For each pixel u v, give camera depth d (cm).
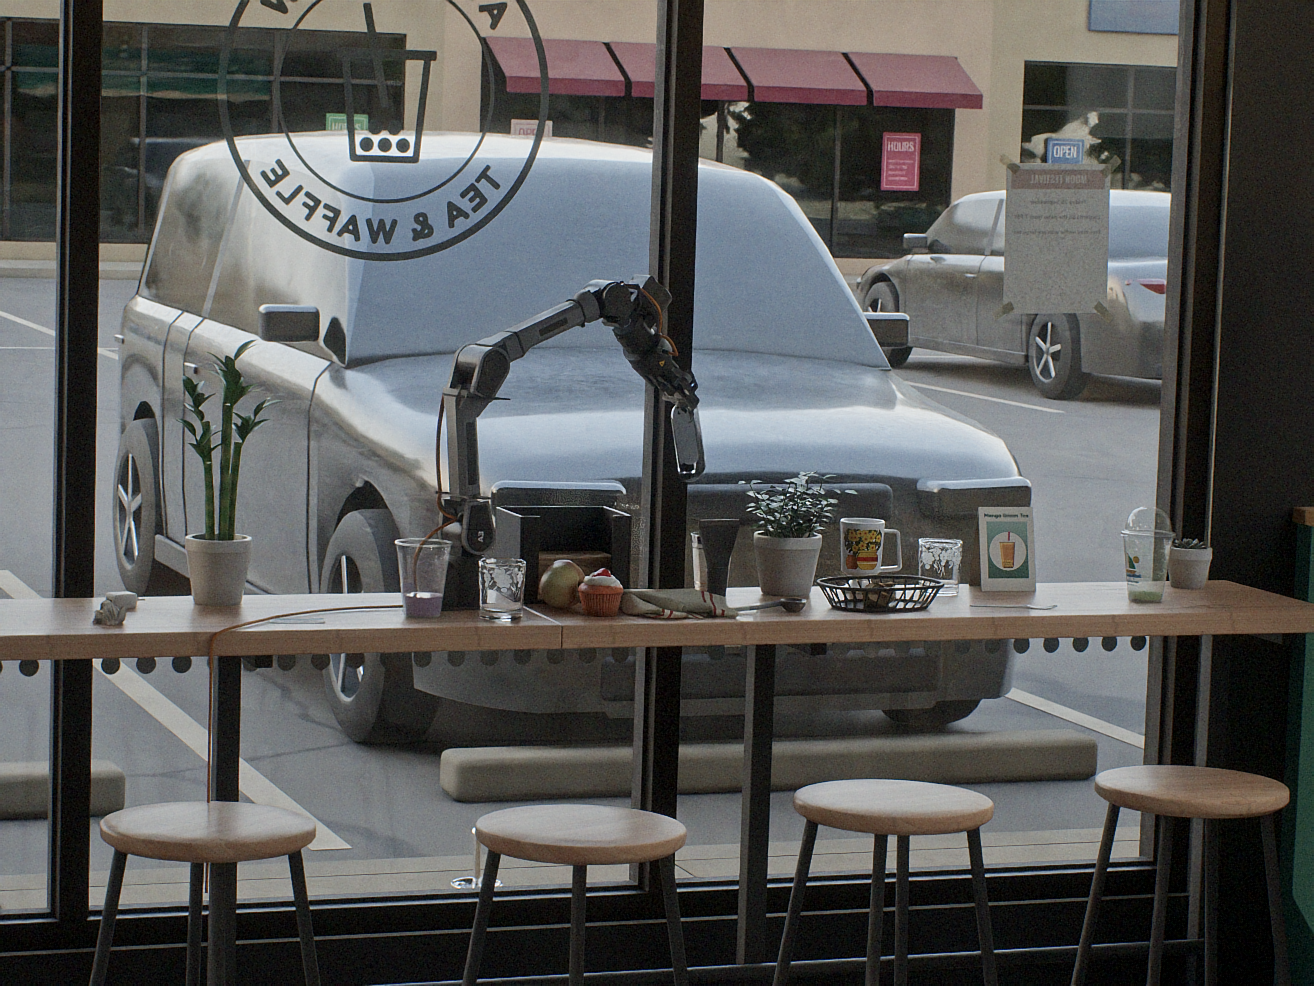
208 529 561.9
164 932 586.6
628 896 615.3
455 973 603.4
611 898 614.3
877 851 545.7
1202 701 632.7
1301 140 643.3
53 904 583.0
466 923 605.3
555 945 609.3
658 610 563.8
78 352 570.7
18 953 577.2
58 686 579.3
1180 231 644.3
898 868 574.5
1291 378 648.1
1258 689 653.0
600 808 540.5
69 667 575.9
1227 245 640.4
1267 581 651.2
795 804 556.4
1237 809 566.1
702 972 597.2
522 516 574.1
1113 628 587.8
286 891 764.3
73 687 576.5
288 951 592.4
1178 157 644.9
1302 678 650.6
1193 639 649.4
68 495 572.7
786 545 593.5
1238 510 647.3
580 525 592.5
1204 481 646.5
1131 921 649.0
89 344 571.1
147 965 584.0
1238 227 640.7
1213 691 630.3
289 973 592.8
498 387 565.0
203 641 533.1
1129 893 650.6
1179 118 644.5
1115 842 849.0
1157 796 567.9
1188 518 646.2
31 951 578.9
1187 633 592.9
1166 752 652.0
